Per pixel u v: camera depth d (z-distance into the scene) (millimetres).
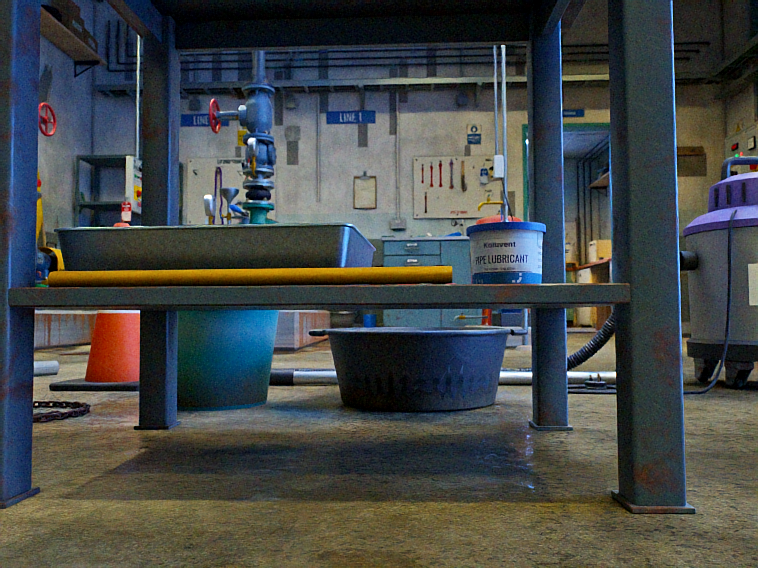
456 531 547
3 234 635
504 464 790
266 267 685
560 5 956
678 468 597
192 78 6424
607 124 6221
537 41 1056
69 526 566
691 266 1632
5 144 640
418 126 6305
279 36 1097
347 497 651
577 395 1460
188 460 823
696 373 1748
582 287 611
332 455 847
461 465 786
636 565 470
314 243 678
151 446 913
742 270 1524
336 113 6340
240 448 896
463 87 6251
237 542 523
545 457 828
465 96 6248
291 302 622
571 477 726
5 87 642
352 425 1077
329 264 679
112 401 1399
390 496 653
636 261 608
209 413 1219
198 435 996
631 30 618
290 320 3404
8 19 646
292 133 6349
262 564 476
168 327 1064
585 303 612
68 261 706
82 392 1570
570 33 6283
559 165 1045
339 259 681
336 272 639
